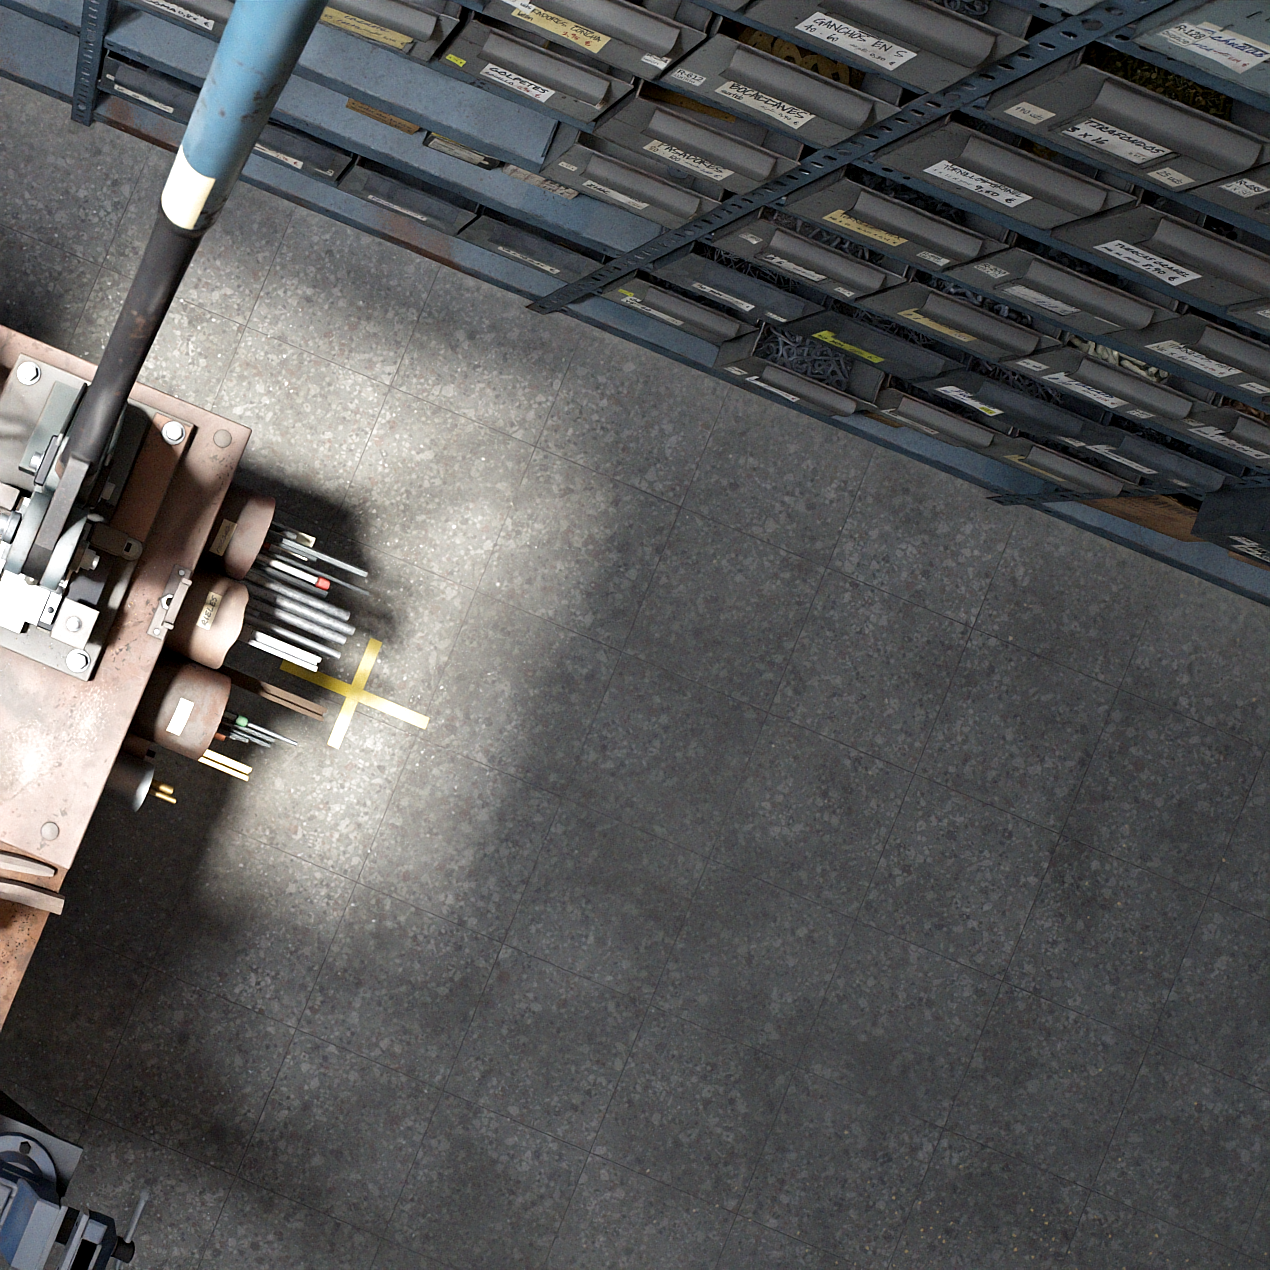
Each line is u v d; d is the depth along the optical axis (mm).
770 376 2075
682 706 2408
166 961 2398
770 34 1363
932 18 1205
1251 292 1441
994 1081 2391
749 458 2418
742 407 2420
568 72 1557
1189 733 2405
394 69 1856
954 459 2342
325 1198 2388
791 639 2410
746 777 2405
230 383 2422
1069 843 2401
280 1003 2396
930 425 2081
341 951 2398
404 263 2427
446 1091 2392
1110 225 1427
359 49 1856
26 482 1487
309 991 2397
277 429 2420
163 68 2055
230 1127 2391
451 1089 2392
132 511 1484
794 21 1301
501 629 2411
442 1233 2386
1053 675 2408
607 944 2398
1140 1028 2393
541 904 2400
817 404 2089
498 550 2415
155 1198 2388
